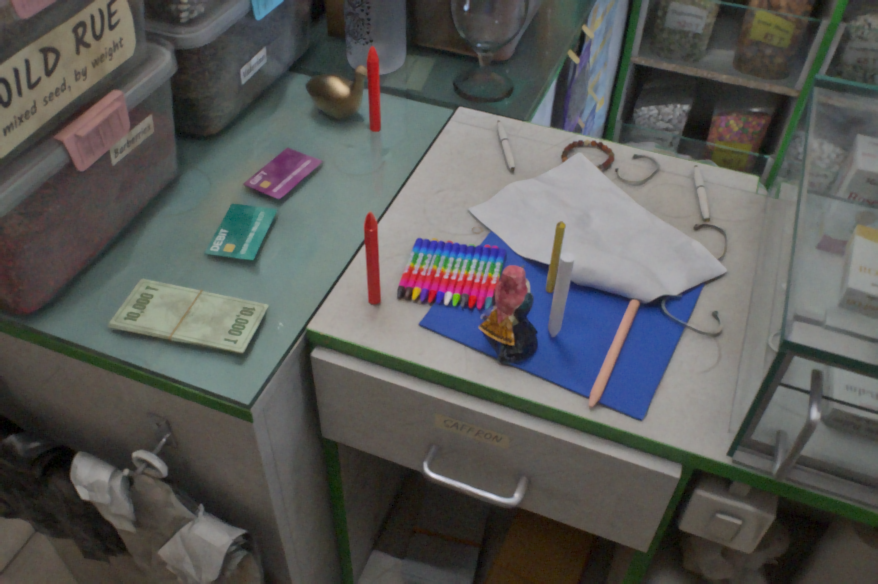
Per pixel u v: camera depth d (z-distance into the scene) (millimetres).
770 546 845
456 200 919
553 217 885
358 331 775
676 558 924
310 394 850
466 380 736
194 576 856
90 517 989
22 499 1021
